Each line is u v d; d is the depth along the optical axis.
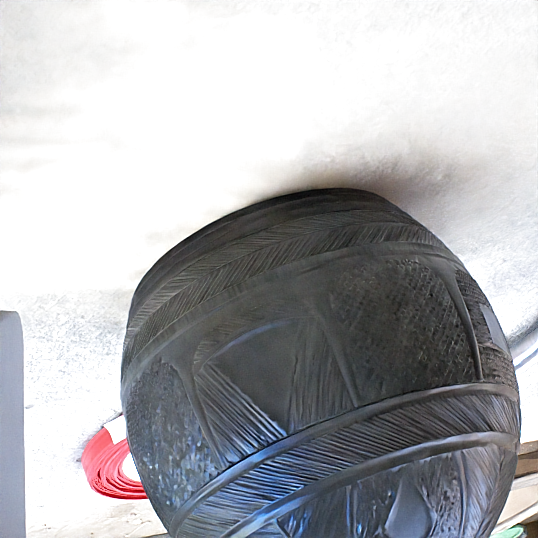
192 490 0.275
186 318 0.280
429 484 0.267
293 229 0.285
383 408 0.263
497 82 0.287
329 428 0.261
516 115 0.304
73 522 2.910
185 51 0.237
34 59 0.222
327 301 0.270
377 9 0.246
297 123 0.272
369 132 0.287
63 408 0.361
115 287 0.309
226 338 0.272
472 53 0.272
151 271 0.304
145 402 0.285
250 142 0.272
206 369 0.272
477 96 0.289
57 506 0.434
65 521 2.884
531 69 0.287
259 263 0.279
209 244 0.290
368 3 0.243
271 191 0.295
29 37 0.216
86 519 2.922
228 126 0.264
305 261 0.277
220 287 0.279
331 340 0.266
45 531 2.901
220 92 0.252
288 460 0.262
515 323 0.434
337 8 0.241
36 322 0.310
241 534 0.271
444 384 0.270
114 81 0.237
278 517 0.265
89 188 0.265
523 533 3.708
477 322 0.285
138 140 0.257
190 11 0.227
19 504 0.099
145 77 0.238
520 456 2.319
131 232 0.287
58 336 0.321
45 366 0.333
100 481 0.407
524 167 0.330
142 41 0.229
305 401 0.262
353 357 0.265
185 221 0.292
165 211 0.285
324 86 0.264
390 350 0.267
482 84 0.285
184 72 0.242
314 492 0.262
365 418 0.262
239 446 0.265
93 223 0.278
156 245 0.297
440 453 0.267
